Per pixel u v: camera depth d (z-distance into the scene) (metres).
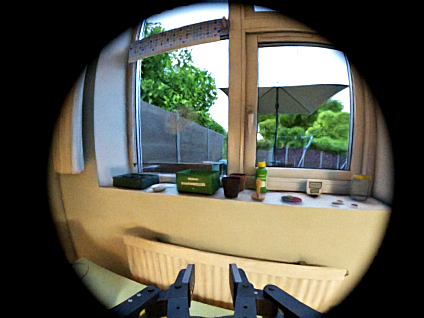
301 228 0.501
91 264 0.610
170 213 0.625
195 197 0.584
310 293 0.452
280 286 0.475
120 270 0.785
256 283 0.501
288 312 0.078
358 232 0.453
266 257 0.550
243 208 0.542
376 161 0.572
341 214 0.461
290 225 0.510
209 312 0.450
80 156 0.626
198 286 0.561
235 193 0.580
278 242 0.529
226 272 0.518
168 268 0.584
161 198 0.625
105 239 0.772
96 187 0.723
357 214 0.447
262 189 0.654
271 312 0.094
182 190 0.645
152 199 0.638
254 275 0.493
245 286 0.104
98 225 0.769
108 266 0.813
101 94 0.680
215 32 0.614
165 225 0.642
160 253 0.580
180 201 0.604
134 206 0.671
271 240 0.535
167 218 0.633
